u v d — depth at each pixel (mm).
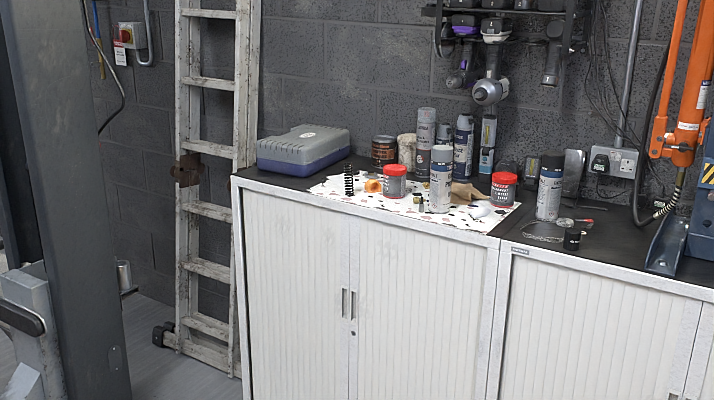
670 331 1592
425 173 2238
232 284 2763
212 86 2637
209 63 2831
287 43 2569
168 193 3244
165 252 3397
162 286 3499
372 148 2346
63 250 2118
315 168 2261
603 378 1725
